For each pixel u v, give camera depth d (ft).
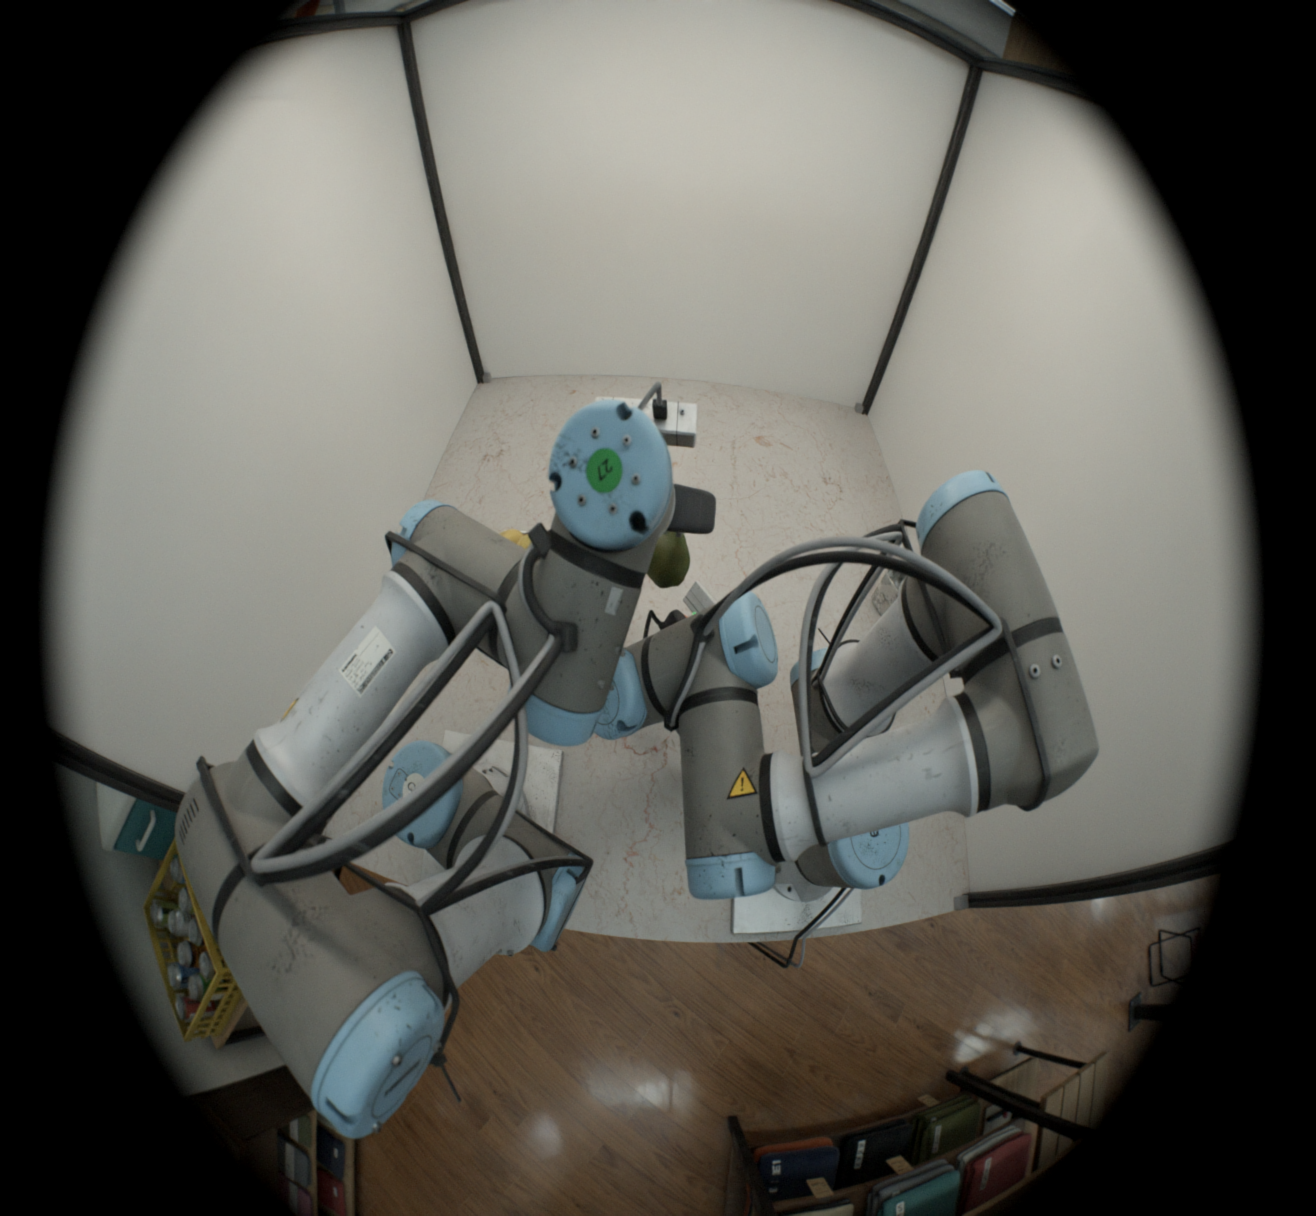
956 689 1.892
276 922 0.331
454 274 2.348
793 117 1.527
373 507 1.993
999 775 0.503
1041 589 0.528
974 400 1.700
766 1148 2.272
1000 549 0.583
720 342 2.830
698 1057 3.078
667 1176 2.450
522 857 0.950
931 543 0.734
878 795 0.630
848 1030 3.101
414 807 0.403
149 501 0.639
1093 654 0.975
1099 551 0.951
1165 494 0.620
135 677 0.609
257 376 1.035
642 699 1.026
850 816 0.655
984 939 3.333
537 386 3.078
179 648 0.804
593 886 1.600
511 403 2.983
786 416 2.964
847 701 1.121
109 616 0.509
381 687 0.644
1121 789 0.761
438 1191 2.098
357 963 0.366
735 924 1.491
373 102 1.104
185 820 0.340
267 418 1.138
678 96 1.525
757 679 0.892
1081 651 1.040
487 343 2.890
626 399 1.023
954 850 1.609
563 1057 3.042
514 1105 2.746
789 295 2.453
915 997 3.166
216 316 0.759
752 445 2.788
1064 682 0.453
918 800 0.595
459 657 0.623
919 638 0.795
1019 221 1.076
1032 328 1.178
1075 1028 2.421
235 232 0.713
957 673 0.671
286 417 1.246
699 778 0.819
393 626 0.673
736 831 0.739
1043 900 0.985
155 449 0.632
